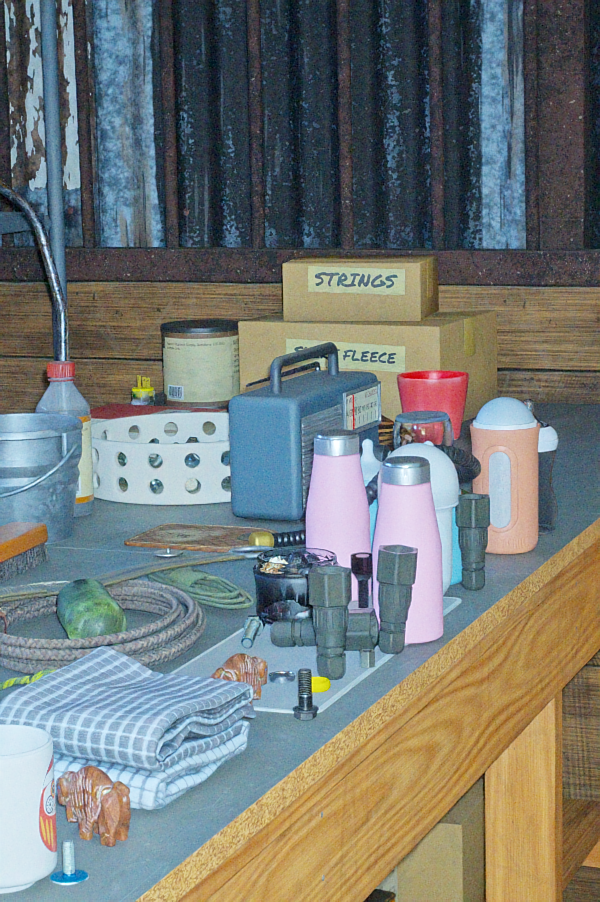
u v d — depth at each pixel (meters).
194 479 2.834
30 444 2.536
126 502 2.815
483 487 2.454
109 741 1.601
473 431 2.456
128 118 3.940
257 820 1.634
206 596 2.225
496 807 2.711
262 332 3.450
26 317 3.977
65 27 3.935
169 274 3.860
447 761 2.165
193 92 3.878
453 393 3.230
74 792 1.549
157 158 3.924
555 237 3.659
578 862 3.367
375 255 3.564
